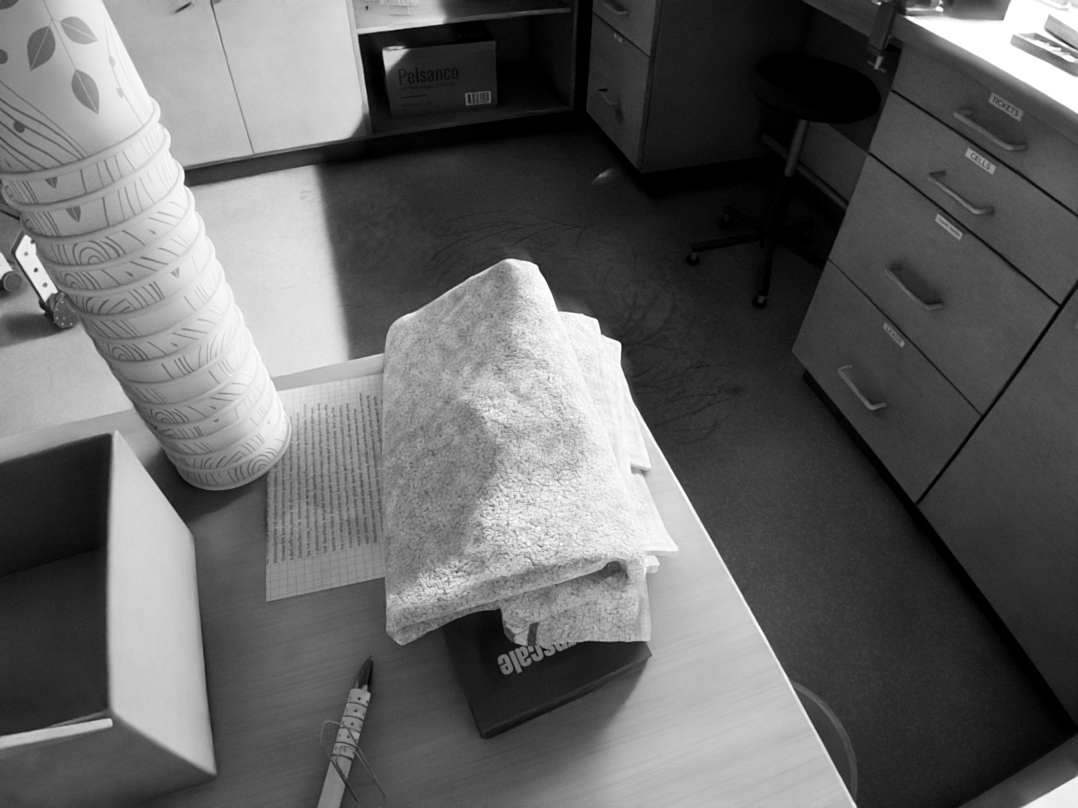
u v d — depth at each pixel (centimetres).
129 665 24.7
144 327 31.2
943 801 96.3
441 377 42.0
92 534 35.1
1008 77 81.5
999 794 77.0
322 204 213.0
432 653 34.5
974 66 86.1
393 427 41.4
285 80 200.9
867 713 106.6
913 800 96.7
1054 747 97.0
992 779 98.1
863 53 171.6
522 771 30.6
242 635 34.9
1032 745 101.4
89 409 151.1
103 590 34.0
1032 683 108.8
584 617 32.6
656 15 173.9
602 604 33.0
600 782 30.3
